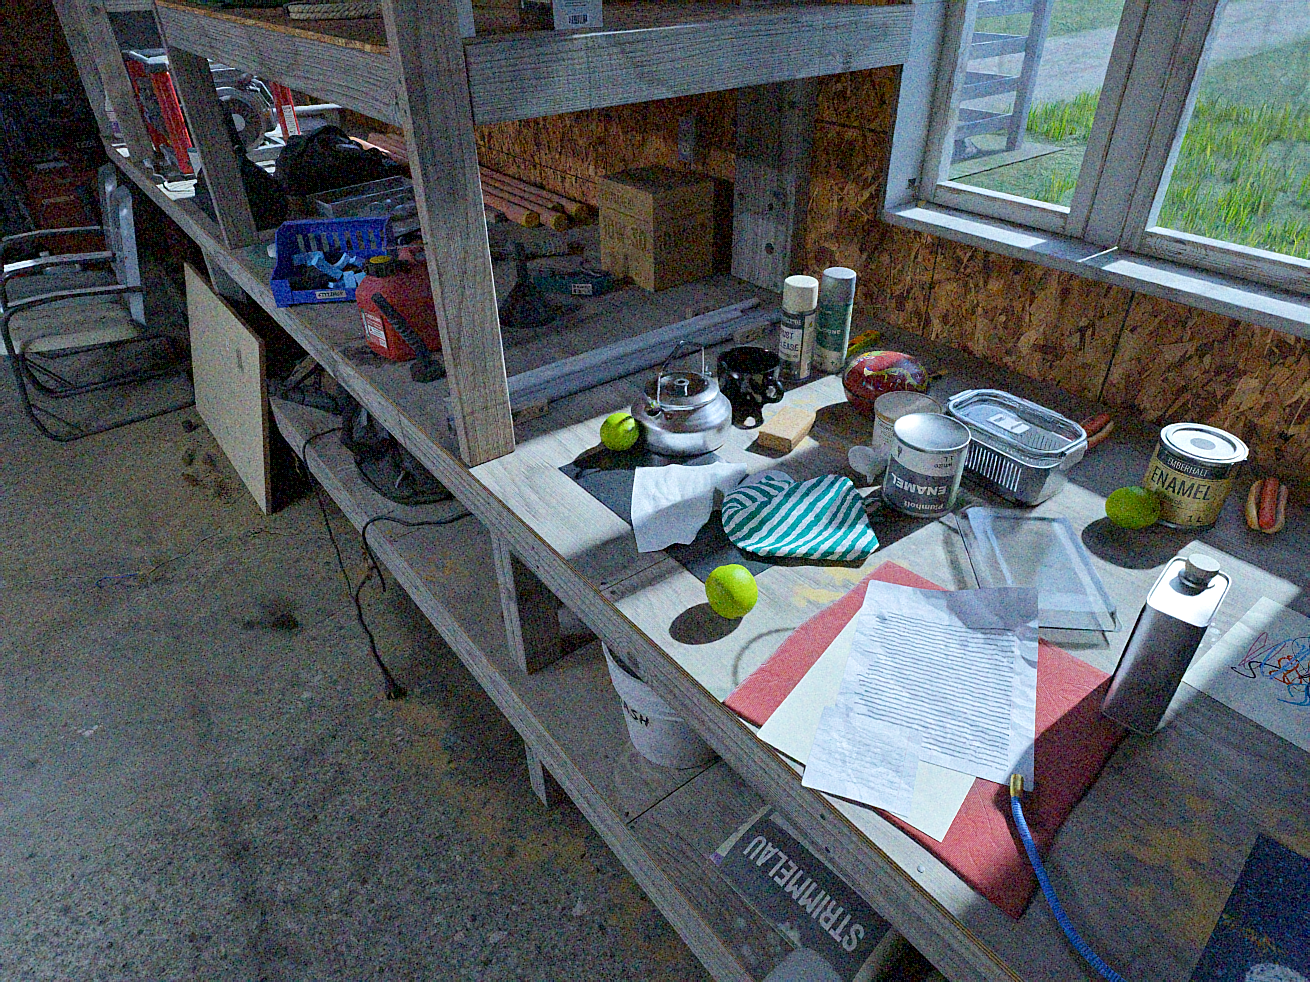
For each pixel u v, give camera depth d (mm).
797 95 1793
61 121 7442
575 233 2480
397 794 2018
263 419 2833
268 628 2512
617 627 1127
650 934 1727
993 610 1041
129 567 2767
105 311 3606
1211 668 992
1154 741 906
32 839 1931
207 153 2253
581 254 2316
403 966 1680
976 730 919
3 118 7461
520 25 1311
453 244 1195
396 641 2457
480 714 2222
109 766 2099
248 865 1869
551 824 1944
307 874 1849
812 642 1037
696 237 2068
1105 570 1148
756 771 956
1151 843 806
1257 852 794
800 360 1608
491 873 1844
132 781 2061
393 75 1091
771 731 921
